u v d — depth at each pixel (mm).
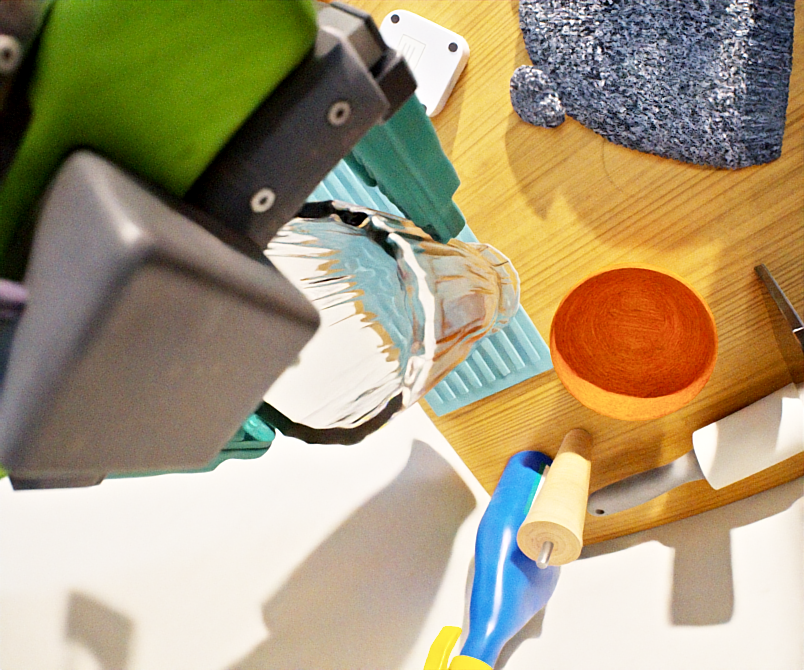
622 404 348
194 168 58
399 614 362
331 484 379
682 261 320
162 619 246
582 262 357
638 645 319
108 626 222
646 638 320
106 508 255
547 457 442
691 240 310
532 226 364
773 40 211
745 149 255
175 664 237
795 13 205
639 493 377
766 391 324
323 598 326
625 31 248
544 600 367
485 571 351
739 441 309
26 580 202
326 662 302
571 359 360
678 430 375
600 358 366
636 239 330
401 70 82
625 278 328
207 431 63
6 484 218
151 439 54
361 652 323
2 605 186
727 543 343
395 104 88
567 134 320
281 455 360
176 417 55
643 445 397
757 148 251
